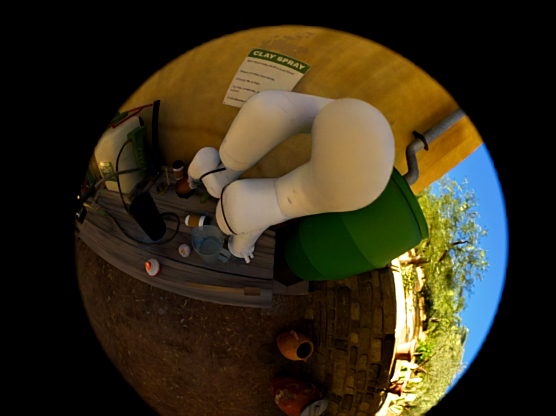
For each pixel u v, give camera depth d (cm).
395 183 28.1
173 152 37.7
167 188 39.1
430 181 46.1
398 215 29.2
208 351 68.2
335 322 88.3
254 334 98.4
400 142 34.2
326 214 49.5
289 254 76.5
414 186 56.0
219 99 22.2
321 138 7.5
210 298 39.2
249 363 80.7
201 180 27.6
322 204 14.7
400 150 38.4
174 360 42.8
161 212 37.2
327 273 60.6
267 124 10.1
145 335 35.9
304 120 12.0
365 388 35.6
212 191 28.0
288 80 18.9
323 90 22.5
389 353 39.1
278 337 99.6
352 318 75.4
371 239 37.8
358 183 8.5
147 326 42.4
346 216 41.6
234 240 45.1
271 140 13.1
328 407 40.8
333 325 88.1
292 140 46.0
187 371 43.9
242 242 42.5
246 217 17.6
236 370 70.6
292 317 125.7
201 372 51.6
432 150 26.5
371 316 63.2
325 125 6.4
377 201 32.9
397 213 29.3
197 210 48.5
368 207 35.5
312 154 10.2
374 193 8.9
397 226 30.7
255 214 18.1
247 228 19.6
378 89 14.2
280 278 101.4
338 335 78.6
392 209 30.0
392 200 29.2
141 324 38.3
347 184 9.2
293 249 71.2
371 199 9.9
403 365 103.9
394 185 28.1
